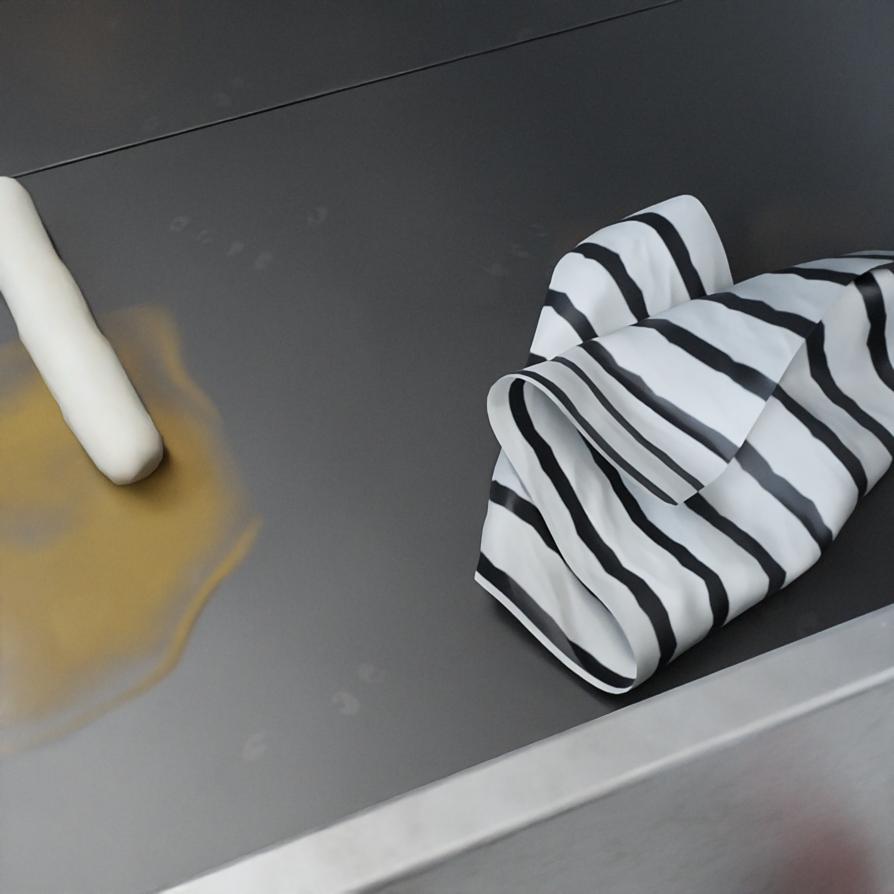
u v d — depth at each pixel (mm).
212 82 563
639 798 351
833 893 486
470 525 453
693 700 354
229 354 489
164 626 431
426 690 421
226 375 484
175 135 548
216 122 551
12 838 394
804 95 565
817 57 578
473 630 432
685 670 426
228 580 440
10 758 407
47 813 398
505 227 523
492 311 501
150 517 451
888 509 459
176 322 496
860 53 579
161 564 442
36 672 422
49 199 527
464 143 547
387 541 449
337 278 508
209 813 399
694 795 364
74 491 456
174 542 446
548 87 565
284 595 438
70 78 563
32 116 551
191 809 400
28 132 546
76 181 532
